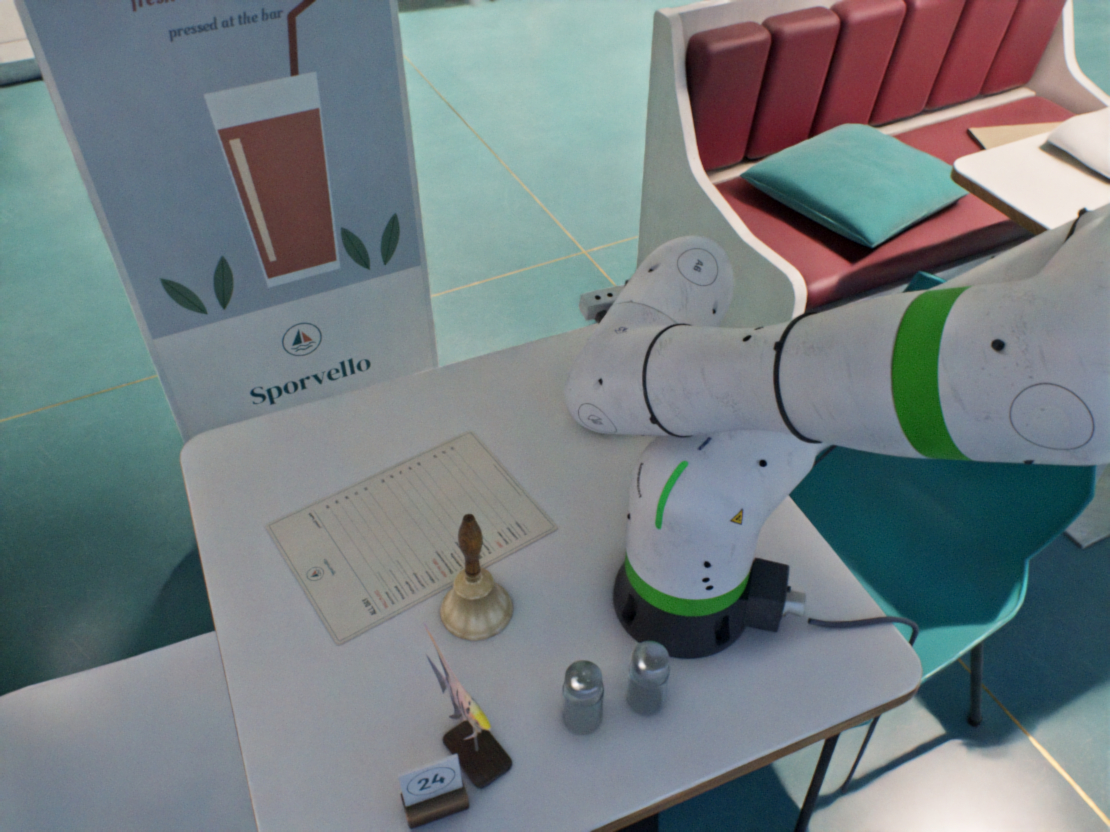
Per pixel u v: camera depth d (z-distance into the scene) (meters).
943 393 0.637
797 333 0.748
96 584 2.036
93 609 1.990
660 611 1.014
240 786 1.244
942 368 0.635
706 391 0.816
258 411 2.068
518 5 4.312
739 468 0.914
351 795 0.937
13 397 2.464
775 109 2.257
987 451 0.644
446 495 1.215
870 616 1.079
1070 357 0.575
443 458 1.262
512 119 3.527
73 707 1.315
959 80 2.485
